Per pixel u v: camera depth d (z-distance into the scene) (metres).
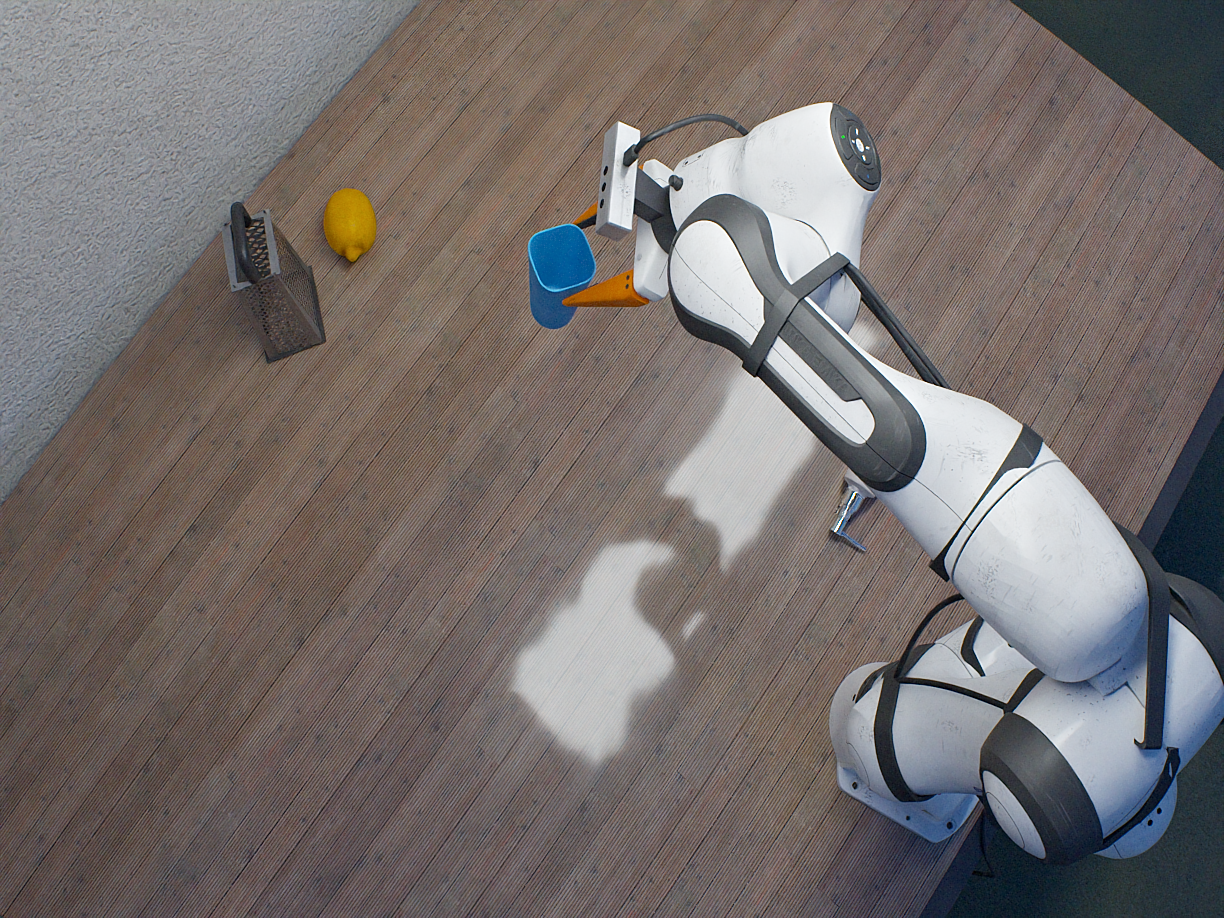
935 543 0.748
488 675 1.407
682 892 1.341
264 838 1.349
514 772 1.376
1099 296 1.553
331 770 1.373
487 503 1.464
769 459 1.484
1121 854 0.791
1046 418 1.504
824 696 1.404
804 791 1.373
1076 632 0.675
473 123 1.611
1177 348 1.534
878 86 1.636
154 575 1.433
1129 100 1.640
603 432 1.491
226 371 1.508
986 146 1.613
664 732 1.391
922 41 1.659
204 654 1.408
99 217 1.428
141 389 1.500
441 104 1.619
